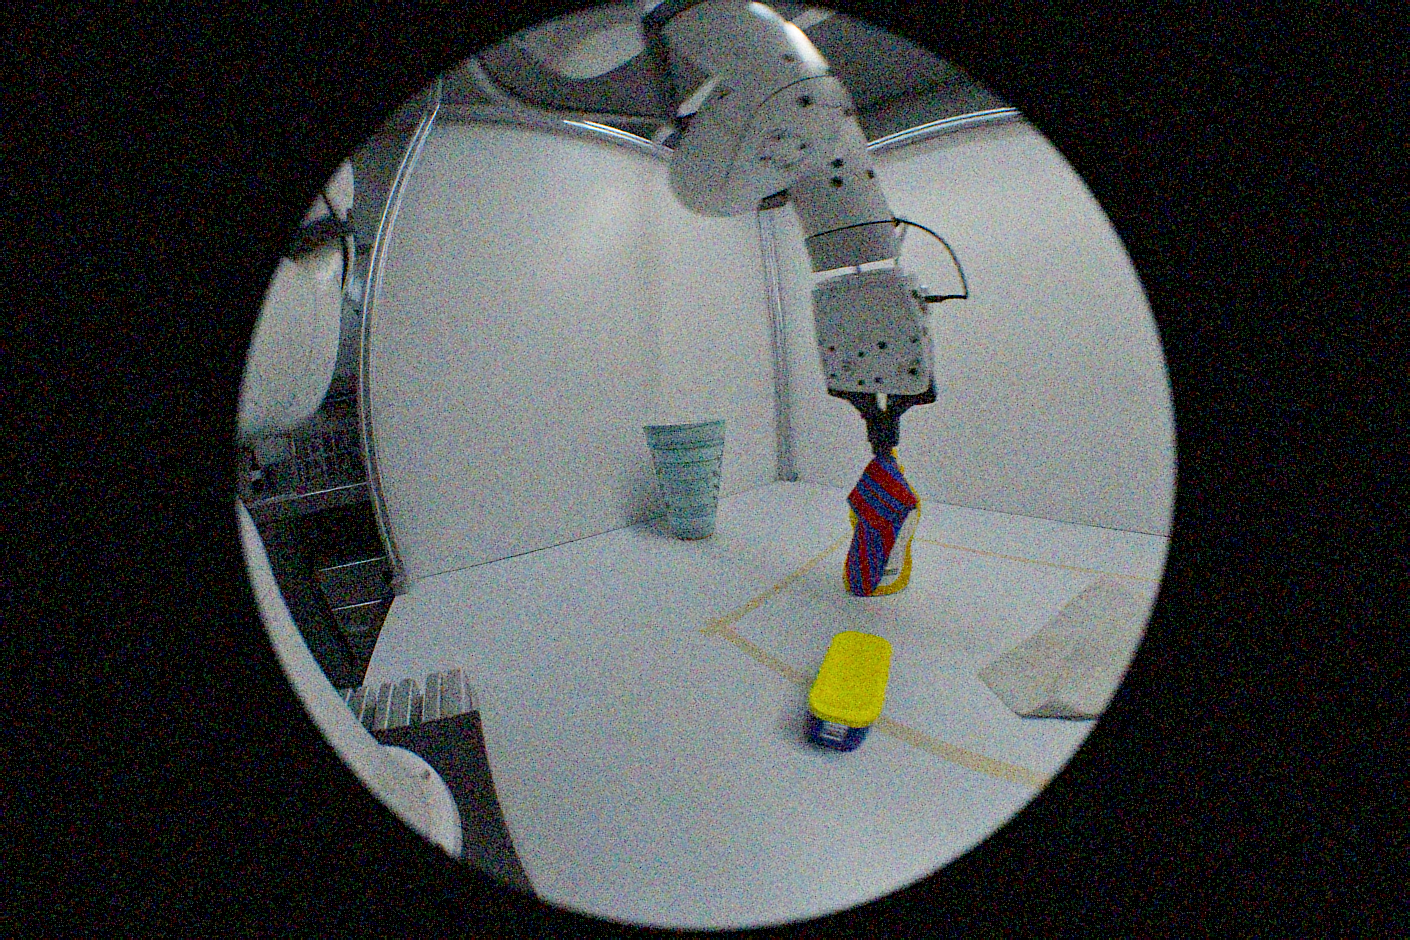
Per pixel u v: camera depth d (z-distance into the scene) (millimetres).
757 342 877
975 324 477
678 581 426
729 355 810
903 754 125
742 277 815
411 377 356
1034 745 71
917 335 177
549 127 378
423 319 351
